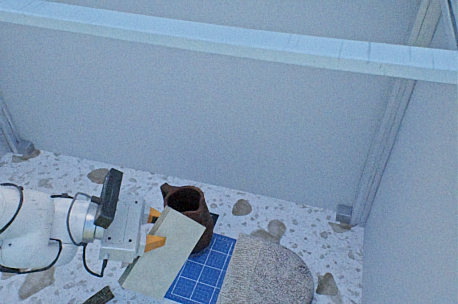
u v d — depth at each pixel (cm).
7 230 62.4
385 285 80.0
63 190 130.9
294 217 122.1
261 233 117.8
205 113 112.9
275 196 127.1
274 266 104.4
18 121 138.0
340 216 119.2
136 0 96.5
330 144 107.9
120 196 85.0
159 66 106.9
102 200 73.9
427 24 79.1
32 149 143.8
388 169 97.7
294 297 99.1
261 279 102.5
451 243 49.8
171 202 108.2
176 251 86.0
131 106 119.1
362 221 117.7
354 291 104.9
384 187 98.6
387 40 86.4
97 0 99.5
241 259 108.1
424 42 80.7
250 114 108.8
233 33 43.3
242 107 108.0
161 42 44.1
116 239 76.7
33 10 47.3
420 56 39.2
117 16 46.3
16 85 126.8
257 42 41.8
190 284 106.1
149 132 124.1
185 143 122.9
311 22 88.2
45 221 68.6
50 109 129.7
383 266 84.5
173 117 117.3
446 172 56.1
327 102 99.9
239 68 100.4
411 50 40.1
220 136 117.0
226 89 105.6
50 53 114.6
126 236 77.8
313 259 111.6
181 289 105.1
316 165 114.1
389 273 78.3
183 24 44.9
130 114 121.4
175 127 119.7
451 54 39.4
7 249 65.2
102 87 117.4
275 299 98.4
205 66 102.9
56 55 114.4
